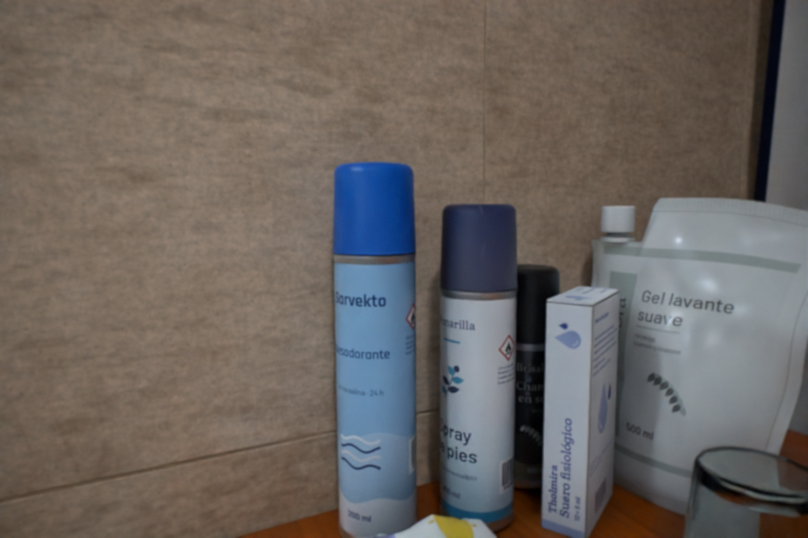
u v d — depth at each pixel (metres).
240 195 0.295
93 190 0.262
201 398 0.296
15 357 0.254
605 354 0.313
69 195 0.258
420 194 0.348
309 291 0.319
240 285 0.300
